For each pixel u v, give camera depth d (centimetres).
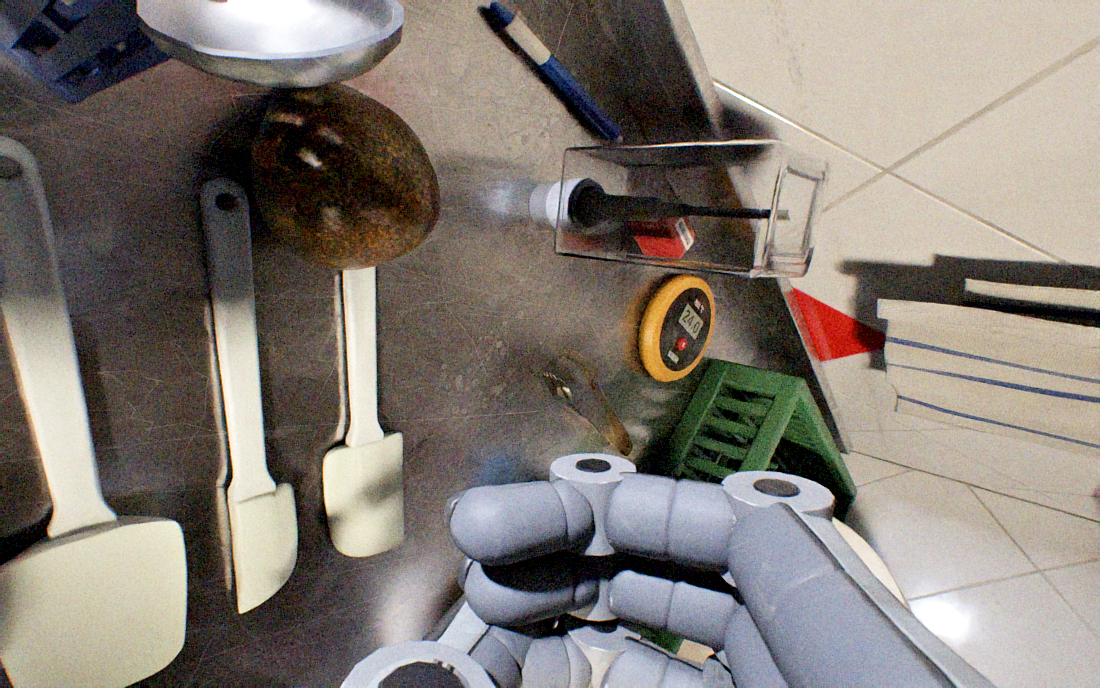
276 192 20.3
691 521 8.6
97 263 21.7
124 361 23.1
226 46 10.5
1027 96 30.6
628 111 42.0
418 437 35.3
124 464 24.0
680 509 8.7
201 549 27.3
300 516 30.7
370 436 31.7
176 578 25.1
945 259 44.9
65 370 21.1
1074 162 32.9
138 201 22.1
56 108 19.9
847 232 47.2
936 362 45.6
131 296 22.7
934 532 89.6
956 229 41.4
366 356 30.3
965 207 39.2
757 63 36.0
